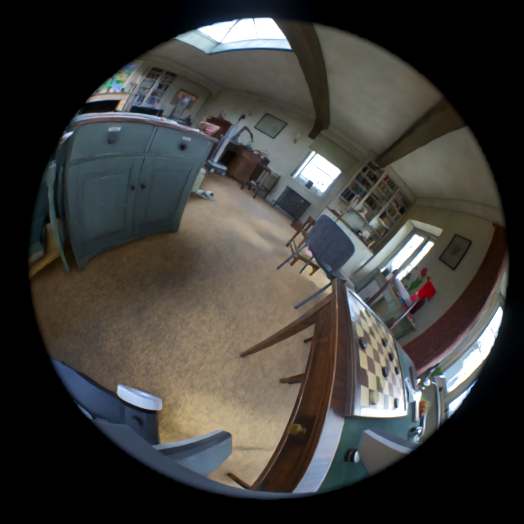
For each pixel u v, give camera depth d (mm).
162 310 671
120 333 415
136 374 342
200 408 407
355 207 2856
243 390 600
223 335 804
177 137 516
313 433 84
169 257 939
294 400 669
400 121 773
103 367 225
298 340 1103
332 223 1120
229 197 2426
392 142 1356
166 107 2192
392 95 449
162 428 204
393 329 1245
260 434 402
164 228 976
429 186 1315
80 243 322
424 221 1657
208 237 1367
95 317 342
